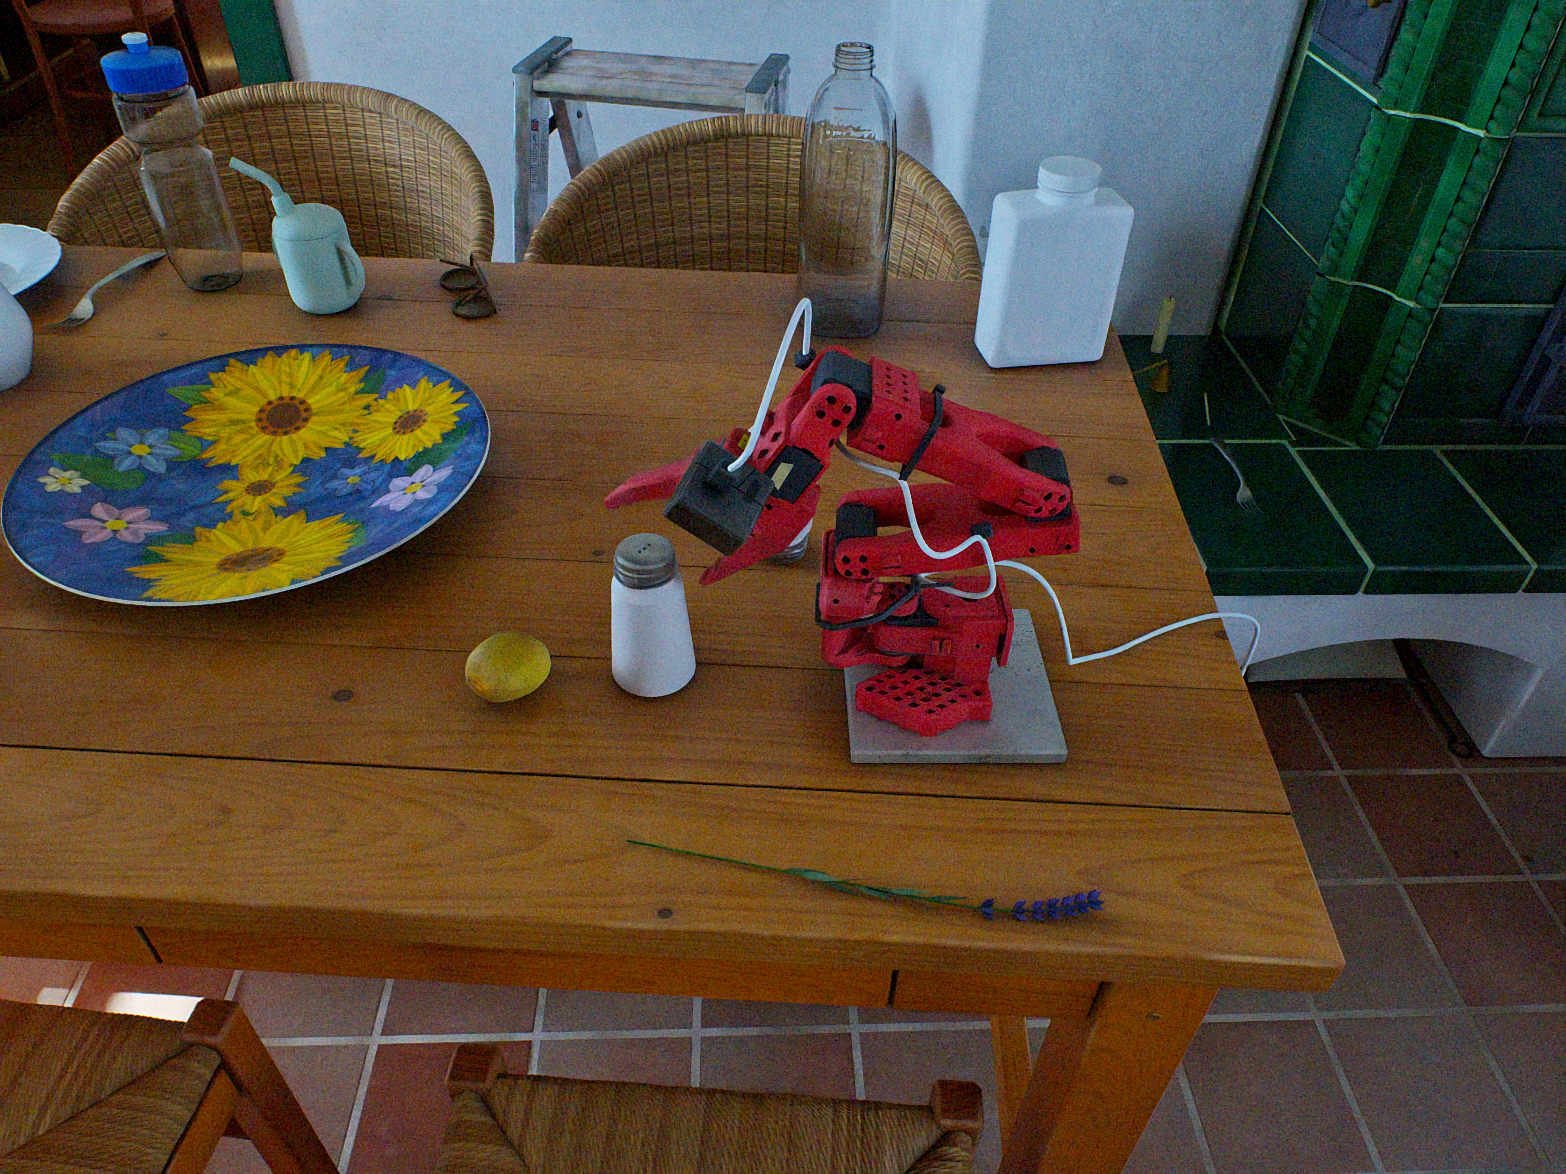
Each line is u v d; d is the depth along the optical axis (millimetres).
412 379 979
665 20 2306
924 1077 1336
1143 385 1751
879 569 650
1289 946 613
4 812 662
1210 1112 1310
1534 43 1261
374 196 1640
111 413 924
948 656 714
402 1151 1256
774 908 625
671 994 746
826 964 629
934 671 729
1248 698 758
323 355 1003
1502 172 1367
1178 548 883
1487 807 1670
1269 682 1835
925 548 604
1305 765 1724
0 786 677
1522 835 1630
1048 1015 740
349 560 783
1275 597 1494
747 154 1523
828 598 675
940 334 1147
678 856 650
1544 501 1534
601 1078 1326
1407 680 1874
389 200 1636
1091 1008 736
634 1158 823
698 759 706
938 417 592
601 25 2307
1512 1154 1280
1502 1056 1370
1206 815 681
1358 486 1552
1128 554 876
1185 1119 1304
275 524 858
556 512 901
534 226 1916
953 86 1705
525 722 727
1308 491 1539
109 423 917
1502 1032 1394
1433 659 1860
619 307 1177
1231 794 694
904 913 624
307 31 2292
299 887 628
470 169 1486
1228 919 625
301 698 738
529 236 1901
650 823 667
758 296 1204
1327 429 1647
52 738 707
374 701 738
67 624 788
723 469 545
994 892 636
